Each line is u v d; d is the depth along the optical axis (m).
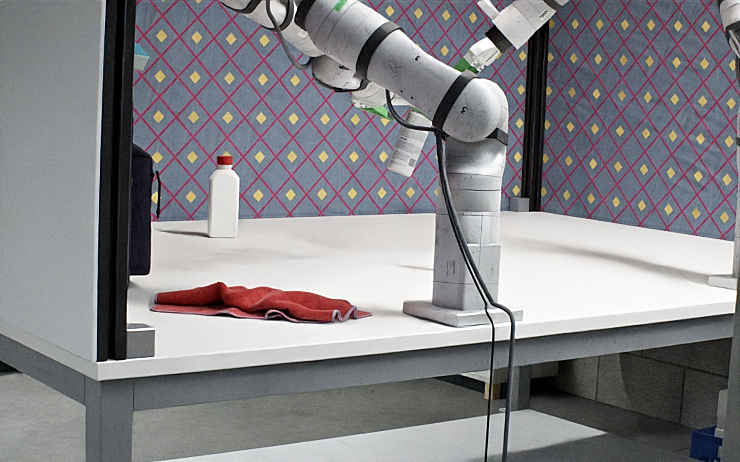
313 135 3.341
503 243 2.992
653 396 4.707
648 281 2.501
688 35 3.305
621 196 3.508
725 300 2.307
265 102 3.252
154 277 2.305
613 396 4.861
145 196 2.155
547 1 2.607
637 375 4.766
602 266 2.683
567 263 2.707
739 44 2.466
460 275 2.000
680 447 4.318
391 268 2.537
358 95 2.439
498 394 4.920
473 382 5.053
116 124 1.618
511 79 3.691
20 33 1.777
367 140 3.436
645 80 3.426
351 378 1.864
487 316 1.997
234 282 2.291
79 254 1.642
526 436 3.492
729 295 2.365
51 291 1.714
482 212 1.994
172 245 2.723
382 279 2.397
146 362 1.667
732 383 1.363
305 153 3.334
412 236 3.049
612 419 4.673
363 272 2.471
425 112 1.990
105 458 1.659
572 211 3.652
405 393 4.965
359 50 2.003
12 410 4.423
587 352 2.126
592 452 3.353
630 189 3.481
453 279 2.006
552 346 2.079
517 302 2.209
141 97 3.061
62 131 1.673
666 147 3.378
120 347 1.644
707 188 3.276
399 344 1.893
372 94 2.435
